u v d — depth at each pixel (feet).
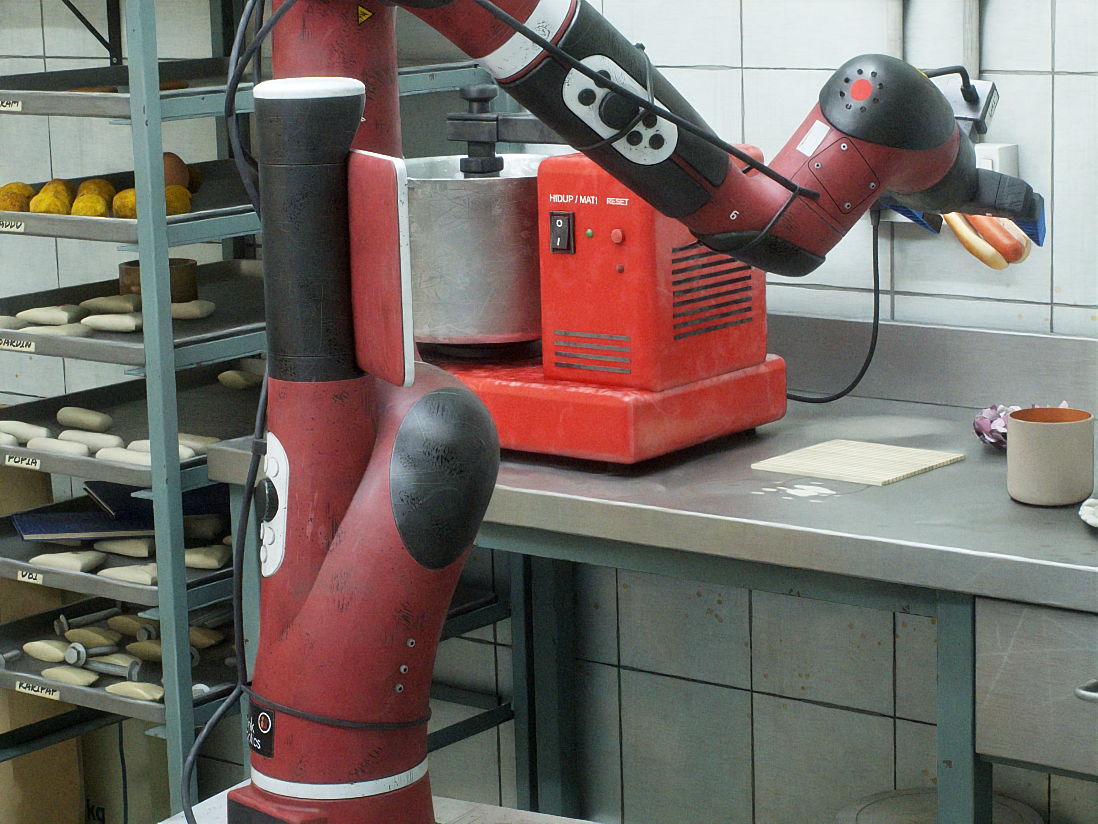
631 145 6.780
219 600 9.833
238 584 6.662
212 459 9.480
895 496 8.355
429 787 6.762
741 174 6.986
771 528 8.045
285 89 6.338
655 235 8.677
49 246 12.783
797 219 6.989
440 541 6.496
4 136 12.854
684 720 10.884
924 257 9.848
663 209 6.951
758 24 10.128
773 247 6.997
